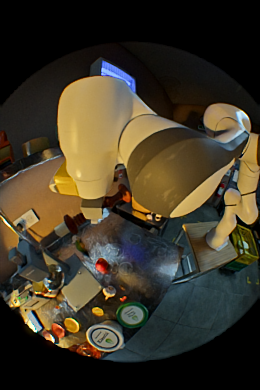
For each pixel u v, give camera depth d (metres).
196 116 1.182
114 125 0.071
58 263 0.263
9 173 0.080
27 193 0.254
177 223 1.684
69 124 0.050
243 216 0.195
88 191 0.133
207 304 0.343
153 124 0.057
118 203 0.941
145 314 0.146
